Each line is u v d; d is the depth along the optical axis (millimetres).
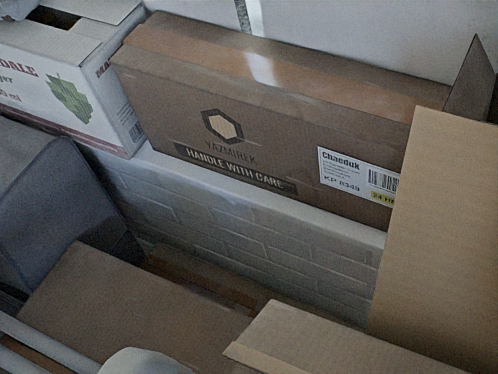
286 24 834
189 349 958
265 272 1268
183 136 944
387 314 685
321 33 817
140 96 904
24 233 996
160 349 961
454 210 615
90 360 765
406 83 784
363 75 800
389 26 753
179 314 998
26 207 984
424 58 769
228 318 987
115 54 868
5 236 962
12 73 964
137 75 859
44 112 1025
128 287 1037
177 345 963
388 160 747
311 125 762
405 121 740
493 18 674
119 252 1273
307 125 766
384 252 663
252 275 1314
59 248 1088
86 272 1062
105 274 1057
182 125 918
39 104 1010
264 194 953
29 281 1048
